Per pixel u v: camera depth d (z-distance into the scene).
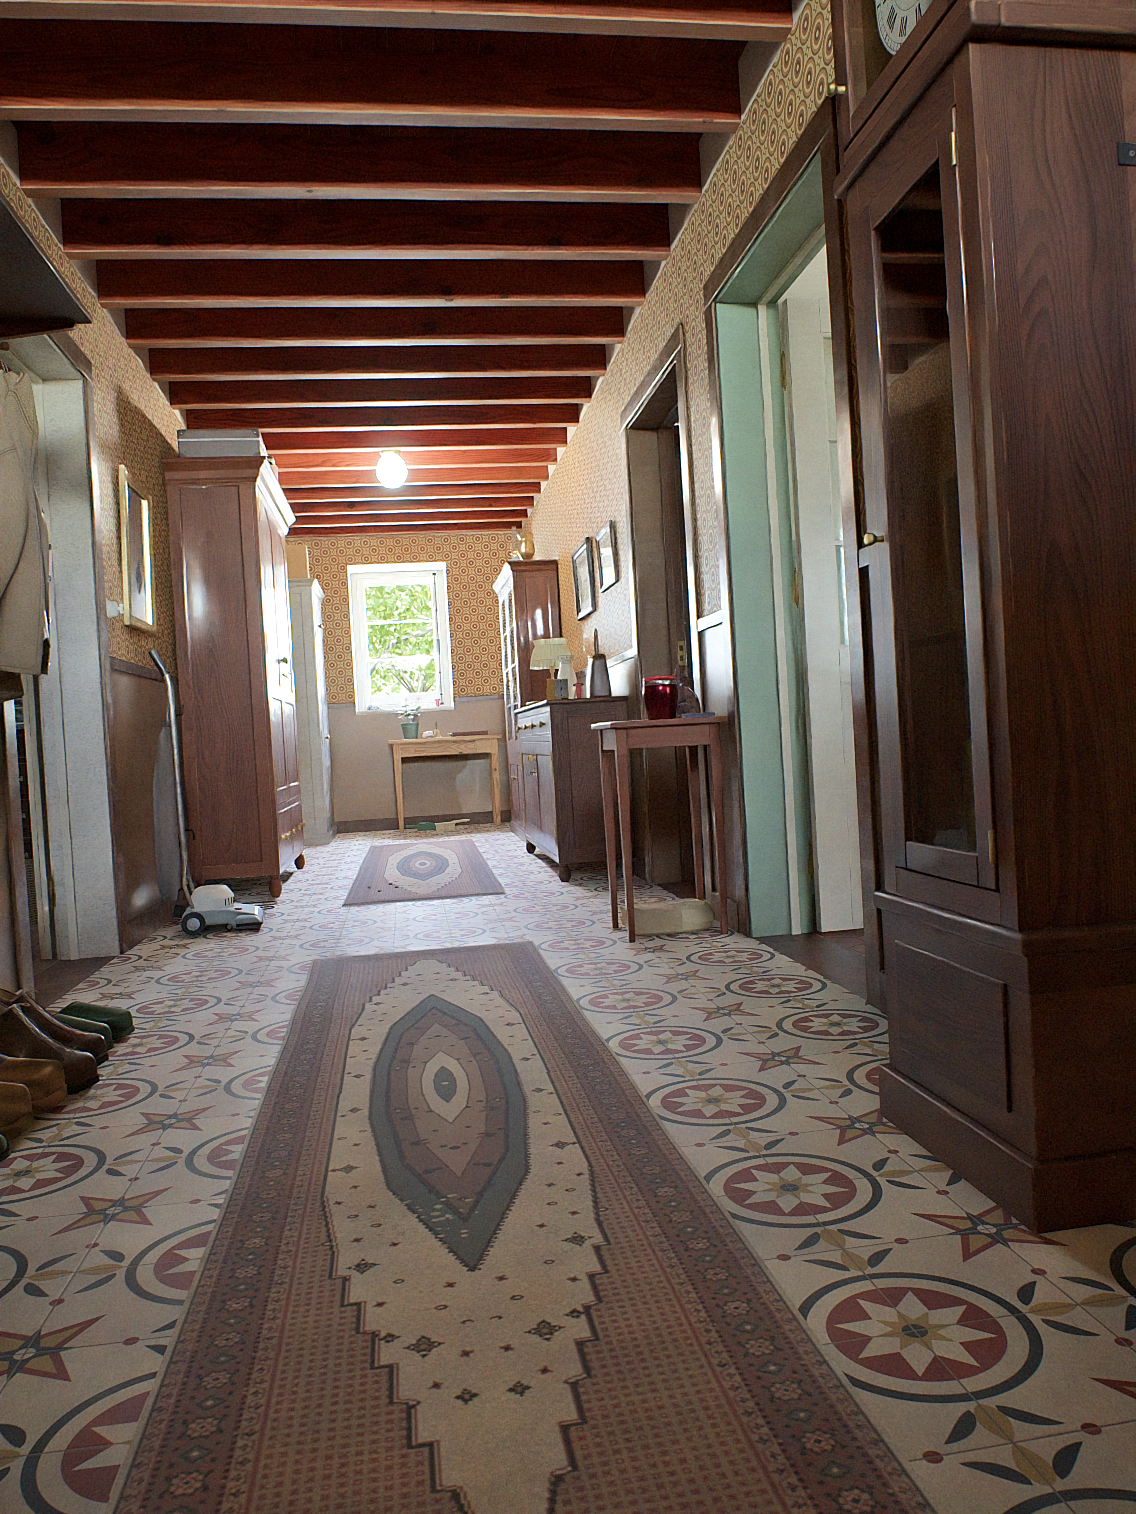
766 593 3.489
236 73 2.900
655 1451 1.005
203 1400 1.125
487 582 9.097
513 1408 1.085
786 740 3.492
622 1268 1.363
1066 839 1.427
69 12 2.470
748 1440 1.012
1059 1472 0.948
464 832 8.314
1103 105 1.423
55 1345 1.258
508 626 7.541
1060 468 1.419
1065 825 1.426
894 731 1.736
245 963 3.554
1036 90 1.409
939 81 1.473
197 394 5.347
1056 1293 1.246
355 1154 1.802
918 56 1.524
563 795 5.086
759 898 3.497
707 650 3.804
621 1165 1.692
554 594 7.130
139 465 4.605
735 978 2.940
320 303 4.212
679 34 2.695
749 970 3.026
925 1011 1.682
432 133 3.377
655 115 3.071
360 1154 1.800
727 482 3.466
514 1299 1.300
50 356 3.557
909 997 1.734
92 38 2.818
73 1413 1.121
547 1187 1.623
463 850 6.858
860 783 2.551
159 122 3.220
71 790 3.801
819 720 3.467
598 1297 1.294
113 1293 1.377
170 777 4.237
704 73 3.090
